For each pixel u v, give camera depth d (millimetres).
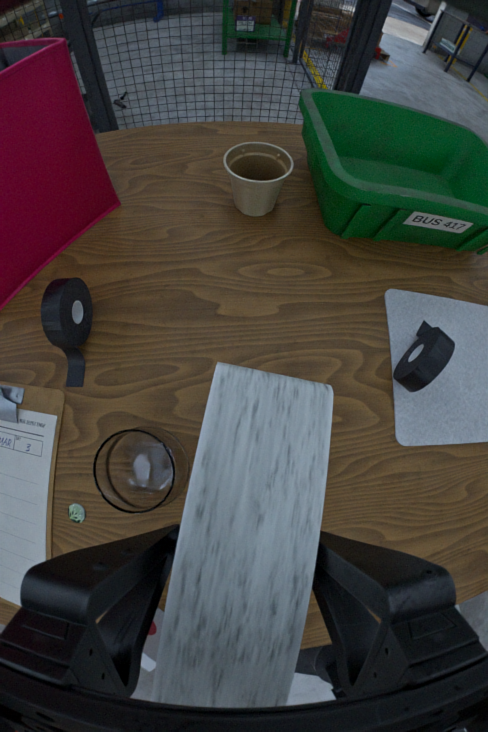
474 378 382
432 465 350
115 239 397
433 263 429
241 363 365
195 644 75
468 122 2031
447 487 344
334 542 95
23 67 141
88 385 344
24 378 339
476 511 337
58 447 323
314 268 405
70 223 362
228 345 369
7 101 160
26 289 369
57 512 303
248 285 391
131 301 375
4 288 339
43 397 333
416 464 349
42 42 157
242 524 95
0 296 342
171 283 384
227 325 375
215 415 109
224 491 99
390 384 372
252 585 87
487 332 404
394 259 422
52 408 331
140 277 384
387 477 343
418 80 2207
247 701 67
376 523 328
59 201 318
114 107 1634
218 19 2425
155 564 92
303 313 387
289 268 402
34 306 364
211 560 89
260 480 102
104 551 77
